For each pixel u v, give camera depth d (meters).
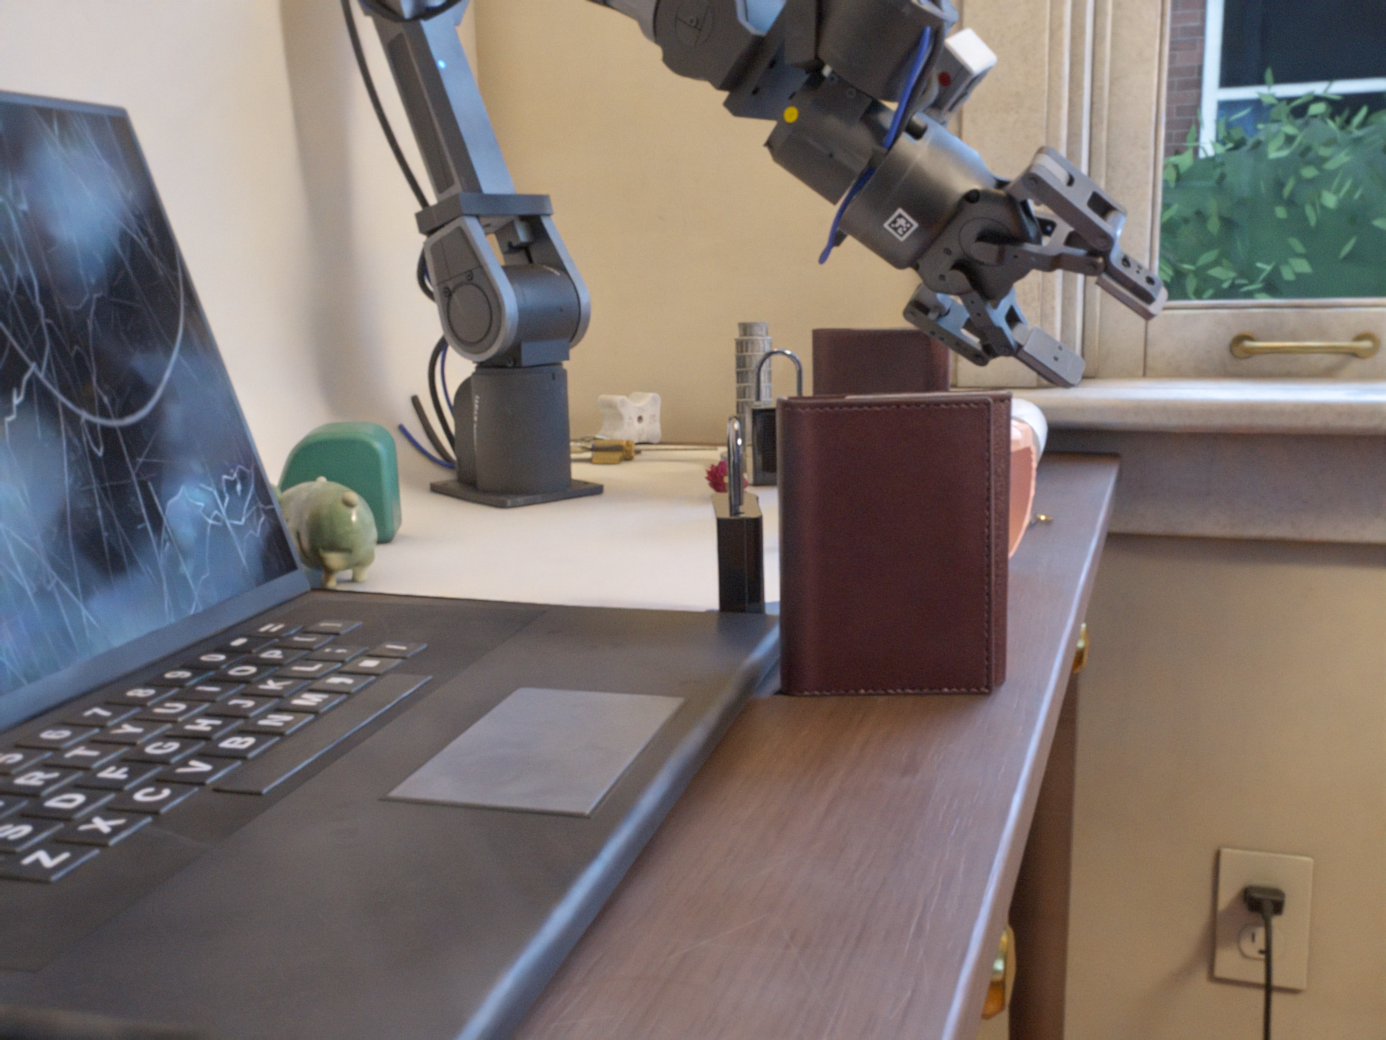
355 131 1.015
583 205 1.215
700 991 0.311
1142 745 1.147
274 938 0.307
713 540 0.596
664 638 0.533
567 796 0.379
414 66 0.897
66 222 0.541
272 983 0.289
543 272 0.907
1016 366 1.097
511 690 0.475
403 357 1.086
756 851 0.382
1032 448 0.699
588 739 0.423
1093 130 1.126
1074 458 1.042
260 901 0.325
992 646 0.504
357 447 0.769
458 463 0.957
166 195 0.831
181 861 0.347
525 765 0.403
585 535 0.800
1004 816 0.401
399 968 0.293
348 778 0.399
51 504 0.492
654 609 0.576
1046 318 1.086
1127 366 1.173
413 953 0.299
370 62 1.030
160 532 0.540
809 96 0.727
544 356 0.906
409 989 0.285
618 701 0.457
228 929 0.312
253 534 0.594
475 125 0.906
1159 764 1.145
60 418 0.508
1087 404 1.036
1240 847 1.137
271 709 0.461
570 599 0.655
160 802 0.382
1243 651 1.106
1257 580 1.092
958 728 0.473
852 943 0.331
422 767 0.403
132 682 0.495
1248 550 1.090
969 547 0.496
